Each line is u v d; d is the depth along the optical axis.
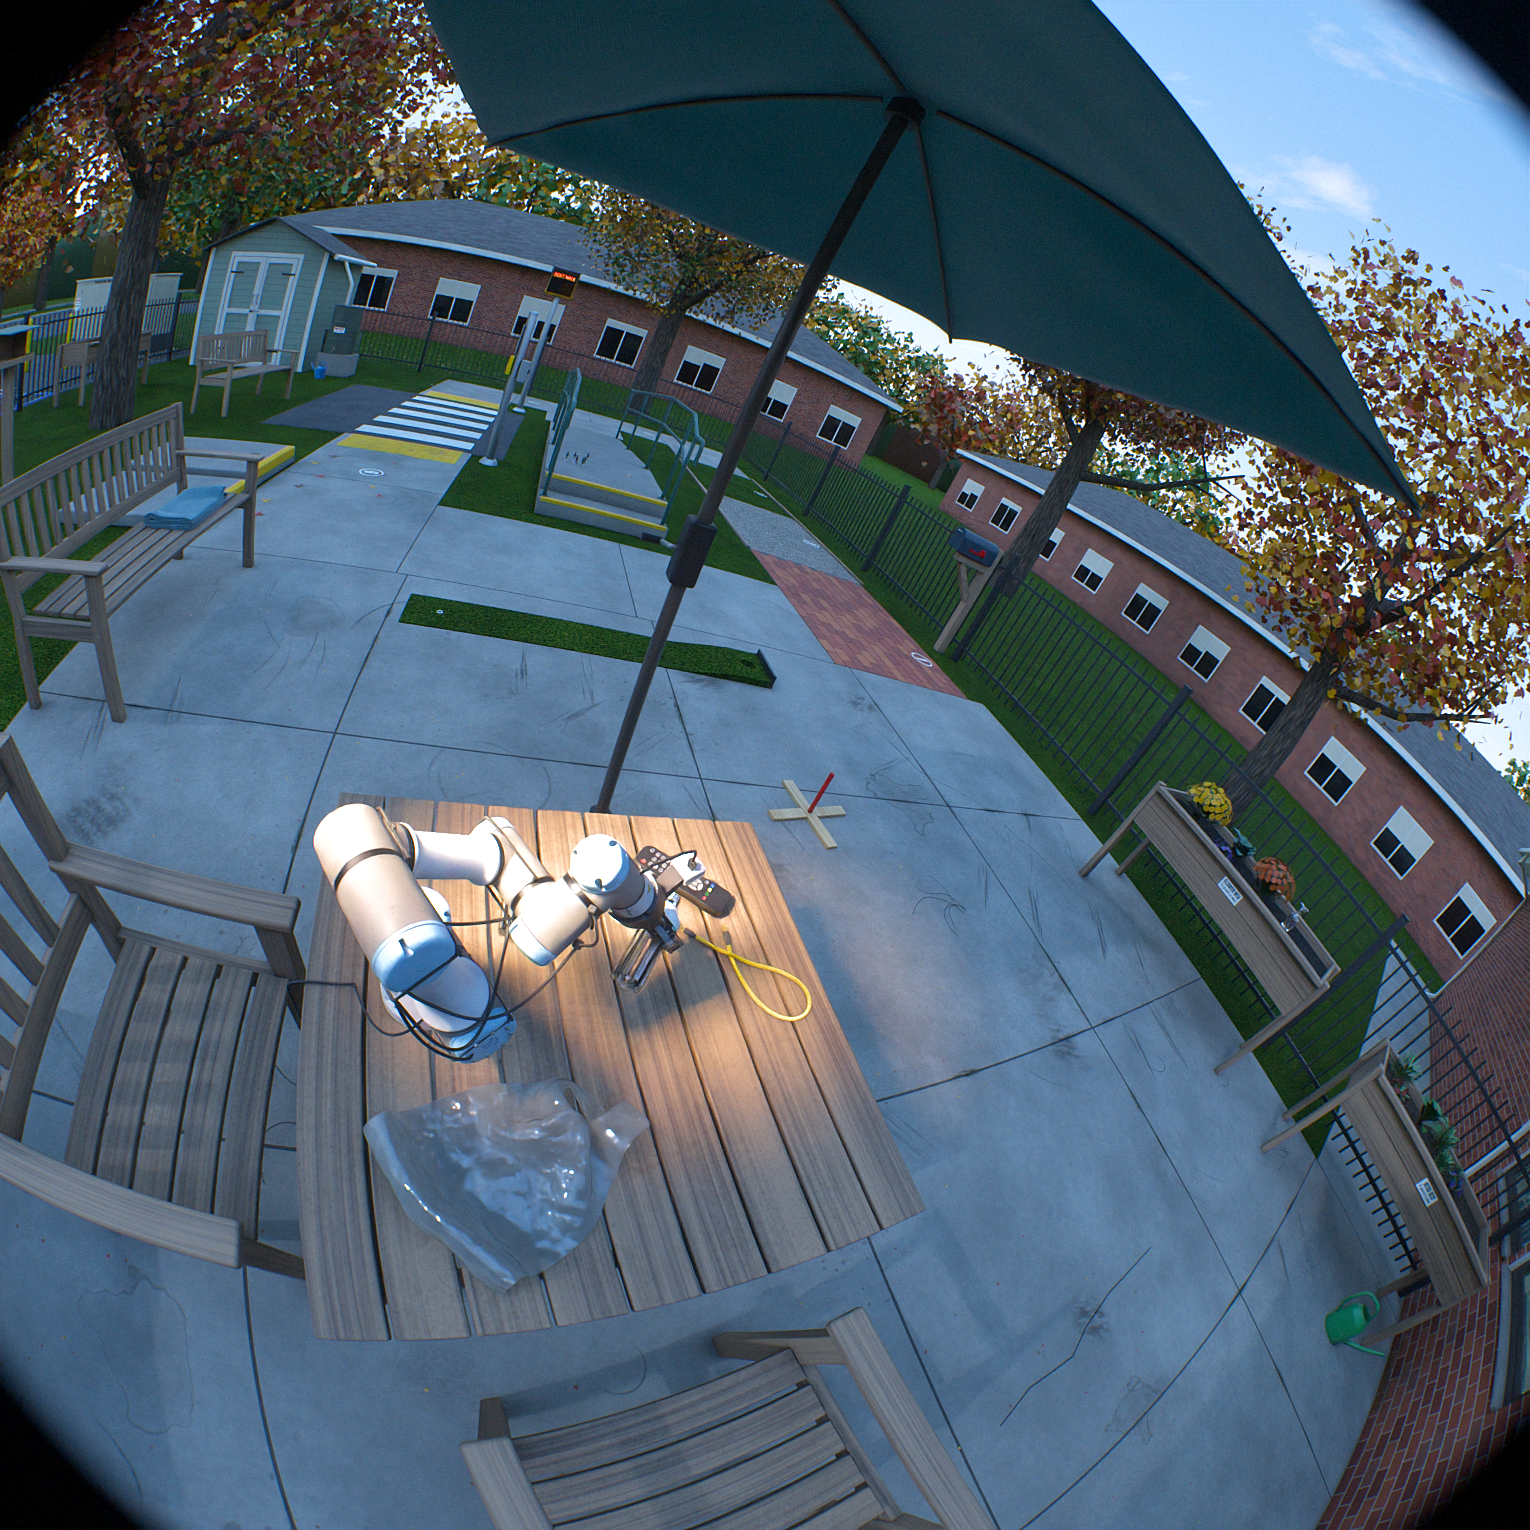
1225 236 0.404
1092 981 2.641
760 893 1.202
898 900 2.540
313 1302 0.336
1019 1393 0.950
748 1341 0.821
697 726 2.949
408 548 3.140
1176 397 1.026
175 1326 0.369
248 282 4.688
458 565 3.227
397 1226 0.466
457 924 0.547
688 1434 0.726
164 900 0.626
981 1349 1.064
